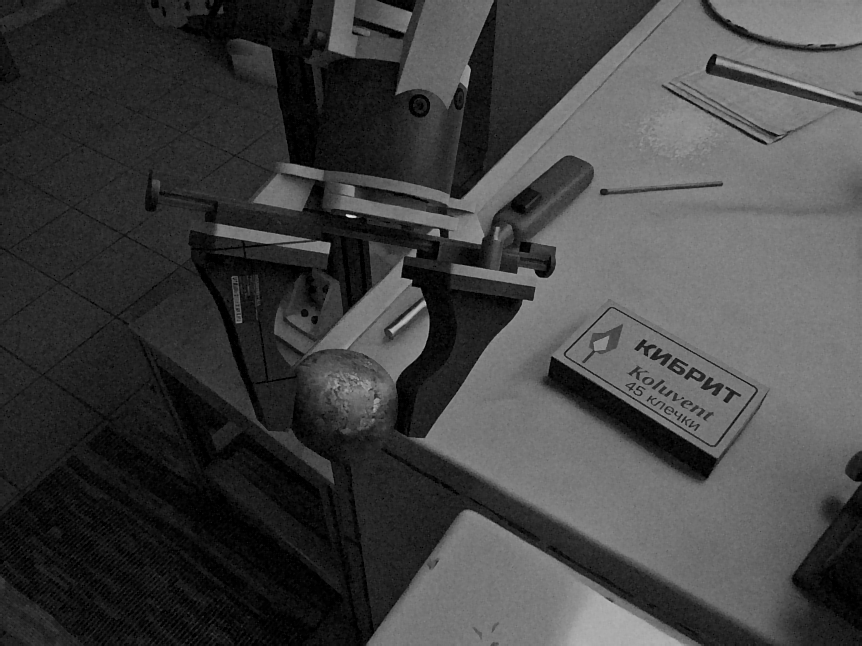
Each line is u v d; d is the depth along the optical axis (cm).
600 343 46.9
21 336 168.7
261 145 215.9
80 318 172.1
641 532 40.8
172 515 138.4
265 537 135.2
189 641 123.2
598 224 57.6
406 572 59.7
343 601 118.1
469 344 32.4
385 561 60.9
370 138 27.9
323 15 28.5
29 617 126.2
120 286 178.8
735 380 44.9
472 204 32.1
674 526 41.0
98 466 145.5
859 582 36.3
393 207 28.8
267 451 147.2
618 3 146.8
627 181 61.0
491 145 186.6
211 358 101.4
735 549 40.0
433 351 33.4
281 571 130.9
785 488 42.4
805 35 73.7
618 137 65.1
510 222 54.9
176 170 208.7
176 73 242.9
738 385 44.6
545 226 57.5
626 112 67.6
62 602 127.8
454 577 38.4
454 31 27.0
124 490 142.0
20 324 171.2
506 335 50.3
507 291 31.5
